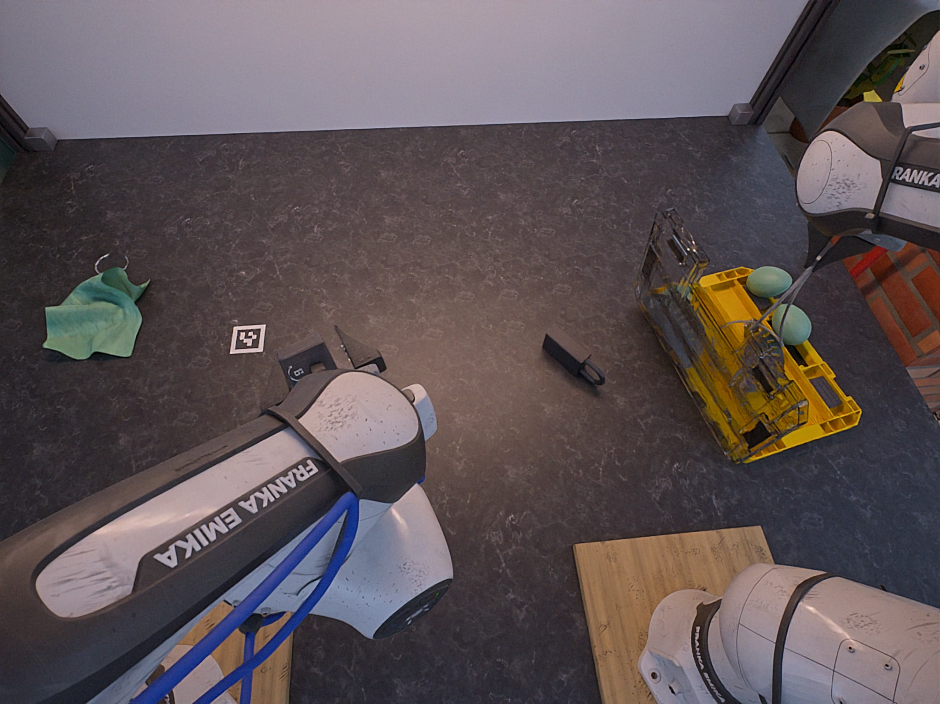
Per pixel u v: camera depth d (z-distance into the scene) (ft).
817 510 2.561
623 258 3.341
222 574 0.616
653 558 2.368
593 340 3.019
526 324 3.061
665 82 3.802
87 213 3.388
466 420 2.742
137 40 3.179
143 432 2.652
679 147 3.910
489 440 2.690
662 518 2.517
